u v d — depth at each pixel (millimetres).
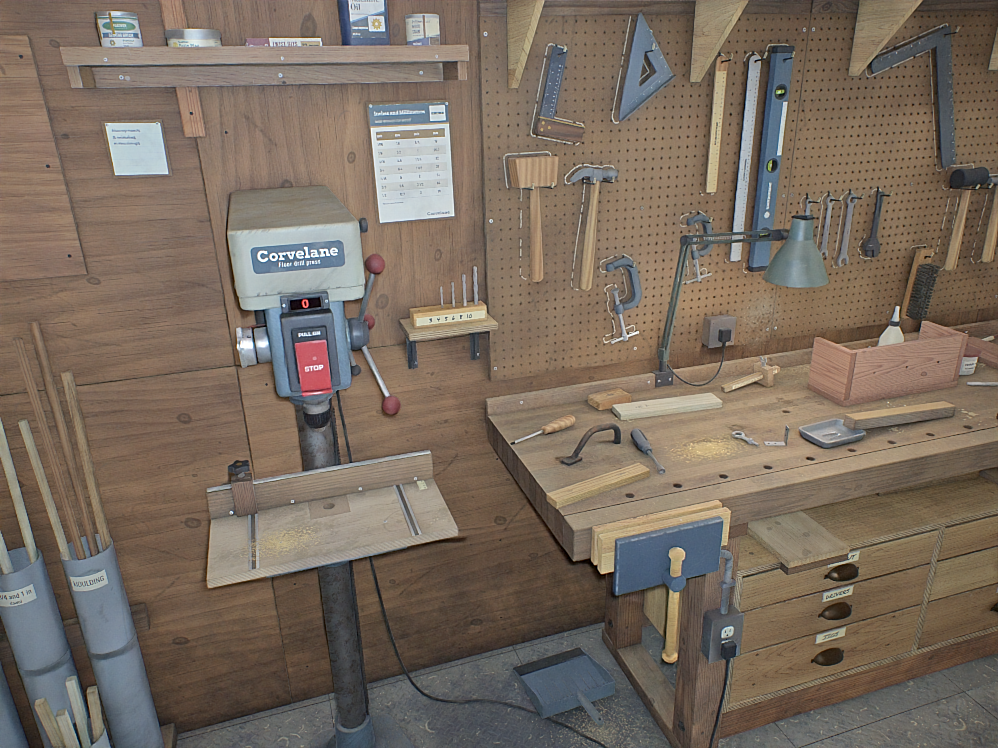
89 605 1761
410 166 1772
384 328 1898
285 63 1463
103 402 1743
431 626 2282
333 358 1289
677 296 2035
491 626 2358
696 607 1795
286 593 2078
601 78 1826
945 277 2420
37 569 1721
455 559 2223
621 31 1802
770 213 2081
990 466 1839
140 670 1901
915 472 1760
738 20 1893
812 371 2104
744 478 1671
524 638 2421
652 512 1548
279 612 2092
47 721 1716
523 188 1817
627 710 2161
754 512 1639
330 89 1663
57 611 1796
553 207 1904
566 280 1989
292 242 1204
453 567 2231
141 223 1636
